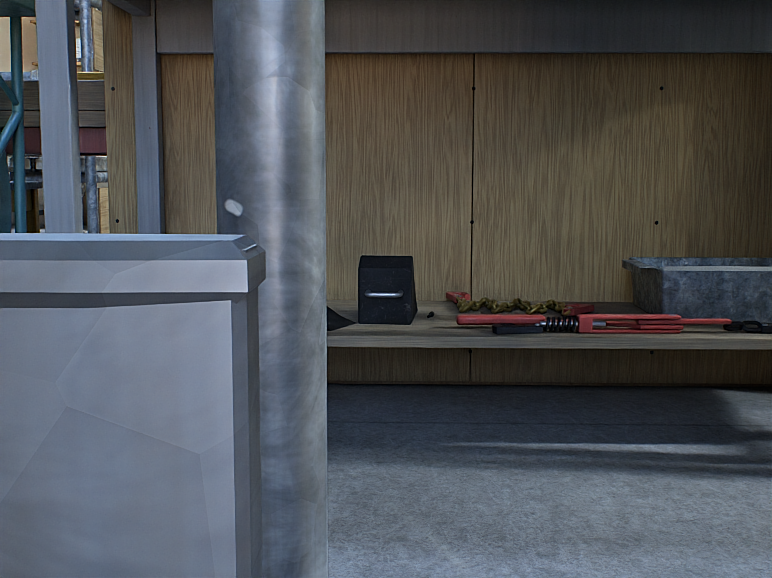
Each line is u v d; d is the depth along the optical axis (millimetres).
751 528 1308
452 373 2162
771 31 1989
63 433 59
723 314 1794
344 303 2054
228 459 59
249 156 277
